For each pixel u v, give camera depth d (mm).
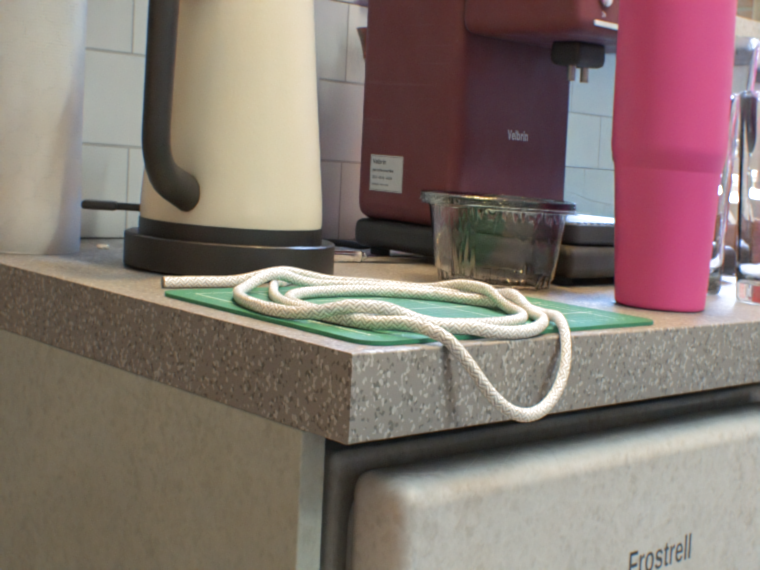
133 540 826
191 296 830
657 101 970
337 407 675
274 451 716
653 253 983
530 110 1295
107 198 1249
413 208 1263
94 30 1224
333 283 921
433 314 835
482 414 747
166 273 982
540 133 1310
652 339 872
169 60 913
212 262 956
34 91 1035
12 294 949
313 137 1018
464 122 1225
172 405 791
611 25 1141
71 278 901
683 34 962
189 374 777
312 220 1015
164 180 925
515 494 775
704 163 975
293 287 929
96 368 859
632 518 872
